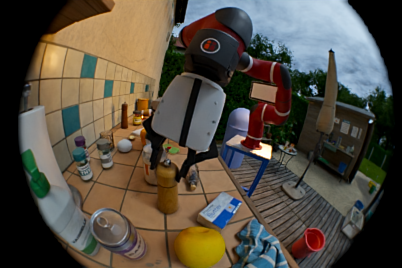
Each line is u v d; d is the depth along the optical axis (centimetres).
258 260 8.4
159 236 14.4
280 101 52.9
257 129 88.9
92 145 34.2
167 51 211.1
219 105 16.5
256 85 88.1
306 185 149.2
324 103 101.3
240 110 180.6
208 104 16.2
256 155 82.5
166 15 109.7
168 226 17.5
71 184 13.4
